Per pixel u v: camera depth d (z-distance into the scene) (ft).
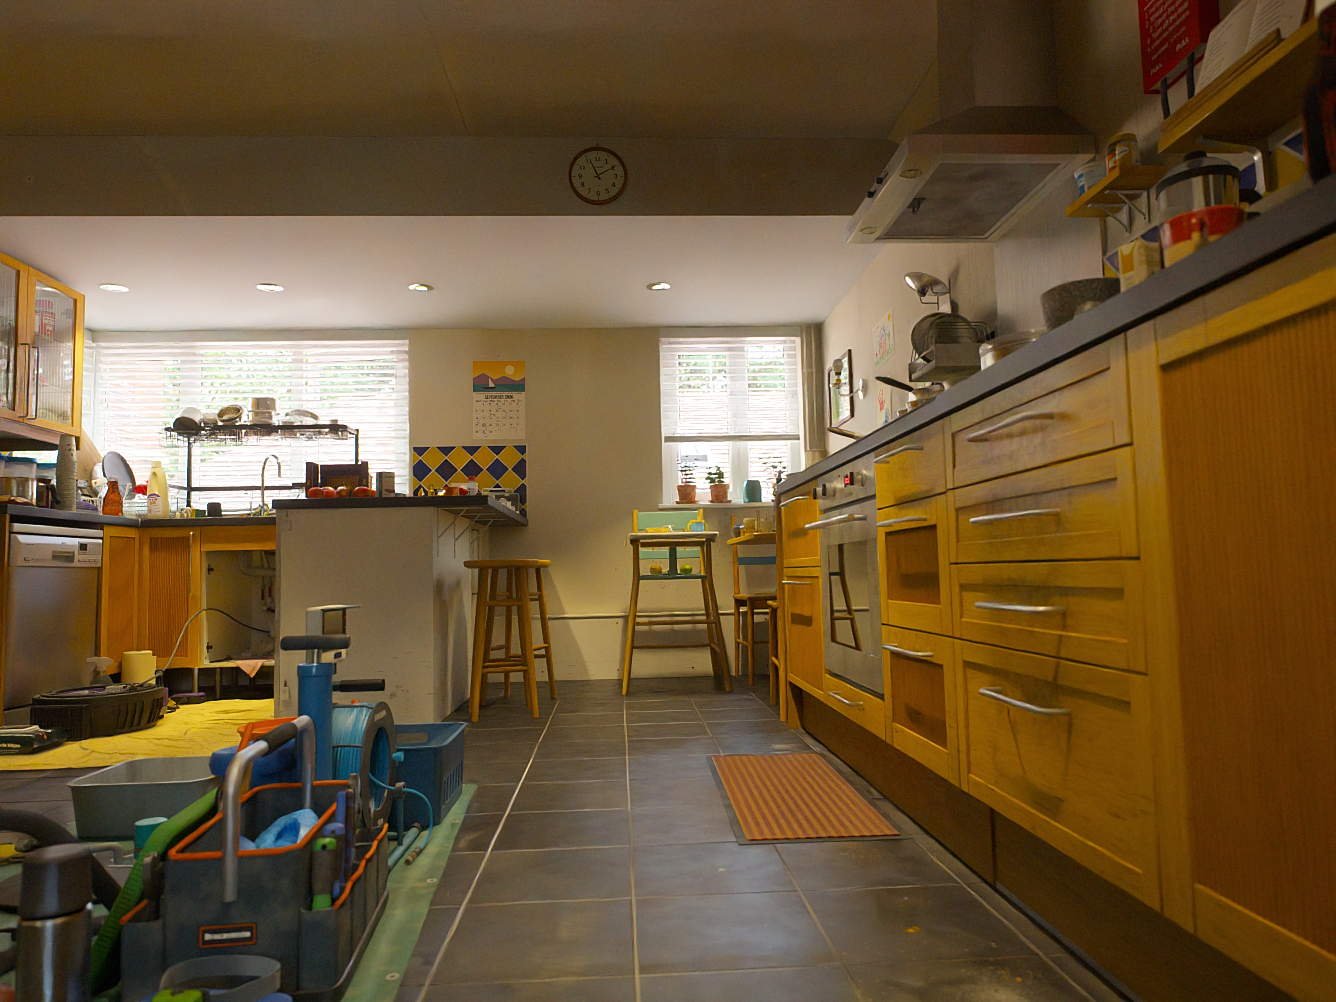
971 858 5.574
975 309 9.753
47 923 3.399
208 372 16.567
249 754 4.135
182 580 14.186
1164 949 3.634
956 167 7.429
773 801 7.238
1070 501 3.969
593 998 3.992
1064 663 4.020
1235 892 2.944
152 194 11.303
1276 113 5.088
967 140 7.172
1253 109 5.036
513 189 11.564
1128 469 3.487
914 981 4.084
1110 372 3.602
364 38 9.432
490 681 15.908
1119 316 3.461
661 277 14.082
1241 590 2.890
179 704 13.916
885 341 12.982
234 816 3.947
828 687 8.584
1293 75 4.691
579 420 16.726
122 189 11.287
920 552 5.944
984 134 7.185
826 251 13.098
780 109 11.088
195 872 3.920
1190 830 3.159
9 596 11.194
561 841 6.352
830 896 5.165
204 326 16.186
